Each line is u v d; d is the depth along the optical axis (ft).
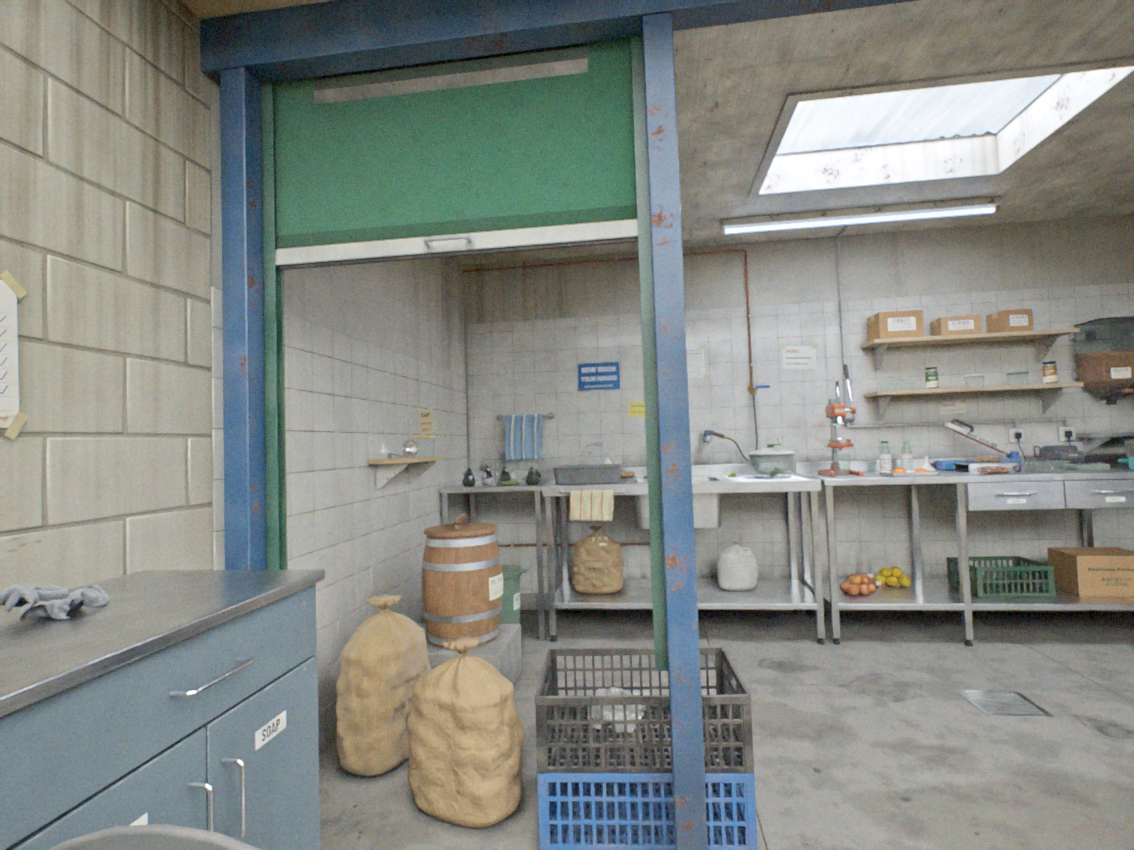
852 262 12.950
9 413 3.974
